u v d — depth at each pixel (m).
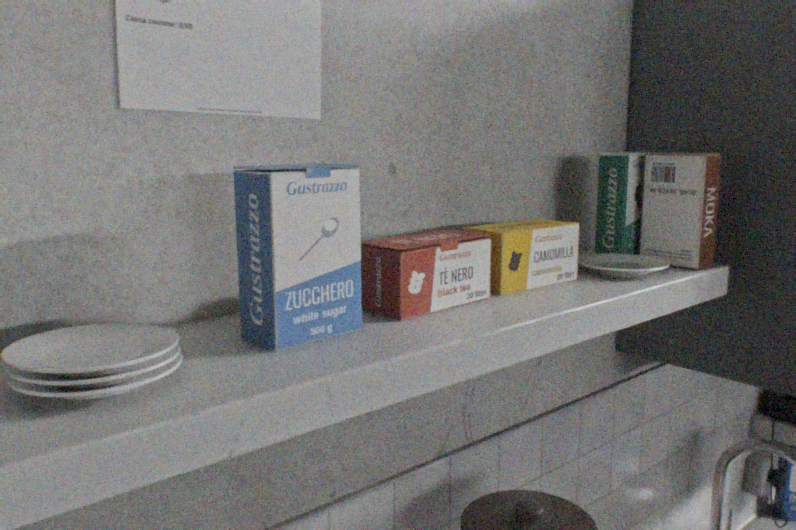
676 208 0.909
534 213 0.999
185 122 0.643
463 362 0.608
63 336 0.523
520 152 0.960
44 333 0.520
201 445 0.452
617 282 0.833
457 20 0.849
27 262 0.572
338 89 0.749
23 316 0.576
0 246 0.557
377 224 0.810
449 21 0.841
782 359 0.984
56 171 0.577
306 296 0.586
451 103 0.862
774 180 0.962
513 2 0.910
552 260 0.814
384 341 0.599
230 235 0.689
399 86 0.804
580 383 1.137
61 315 0.595
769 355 0.997
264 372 0.522
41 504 0.391
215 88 0.656
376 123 0.789
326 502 0.817
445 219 0.882
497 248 0.763
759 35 0.954
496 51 0.902
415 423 0.897
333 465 0.816
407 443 0.892
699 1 1.010
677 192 0.906
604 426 1.188
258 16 0.675
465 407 0.957
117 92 0.600
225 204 0.681
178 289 0.661
